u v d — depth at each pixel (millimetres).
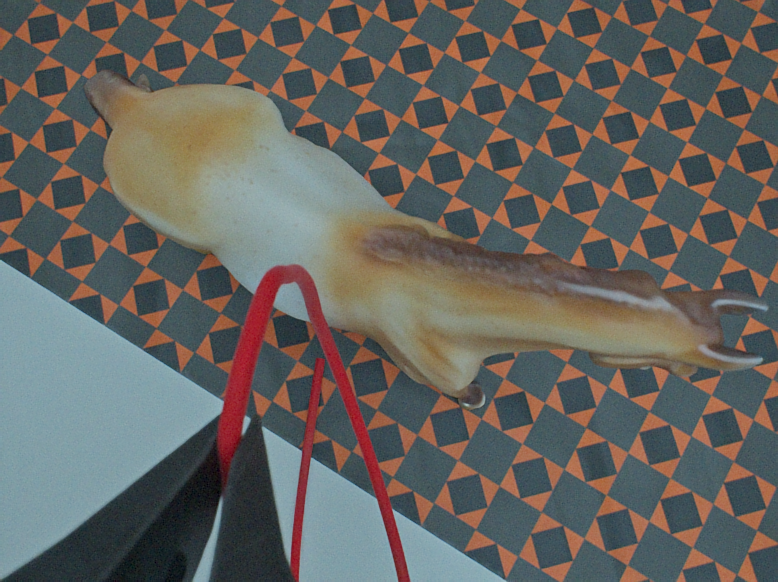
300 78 303
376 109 300
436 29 309
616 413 273
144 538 83
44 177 291
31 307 280
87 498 264
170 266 284
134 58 304
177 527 93
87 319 279
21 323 278
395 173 294
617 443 271
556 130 299
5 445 268
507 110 301
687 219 291
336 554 261
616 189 294
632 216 291
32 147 294
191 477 96
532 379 276
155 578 88
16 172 291
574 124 300
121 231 287
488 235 288
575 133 299
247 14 309
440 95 302
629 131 299
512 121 300
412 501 265
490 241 288
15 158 293
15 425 270
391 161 295
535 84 304
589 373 276
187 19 308
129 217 288
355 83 303
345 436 270
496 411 273
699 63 307
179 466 97
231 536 83
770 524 265
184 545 97
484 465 268
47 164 292
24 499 264
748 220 291
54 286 281
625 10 312
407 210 290
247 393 108
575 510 265
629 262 287
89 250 285
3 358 275
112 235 286
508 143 297
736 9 313
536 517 264
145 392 273
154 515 86
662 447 271
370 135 297
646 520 265
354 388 274
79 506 264
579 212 291
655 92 304
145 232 287
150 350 276
